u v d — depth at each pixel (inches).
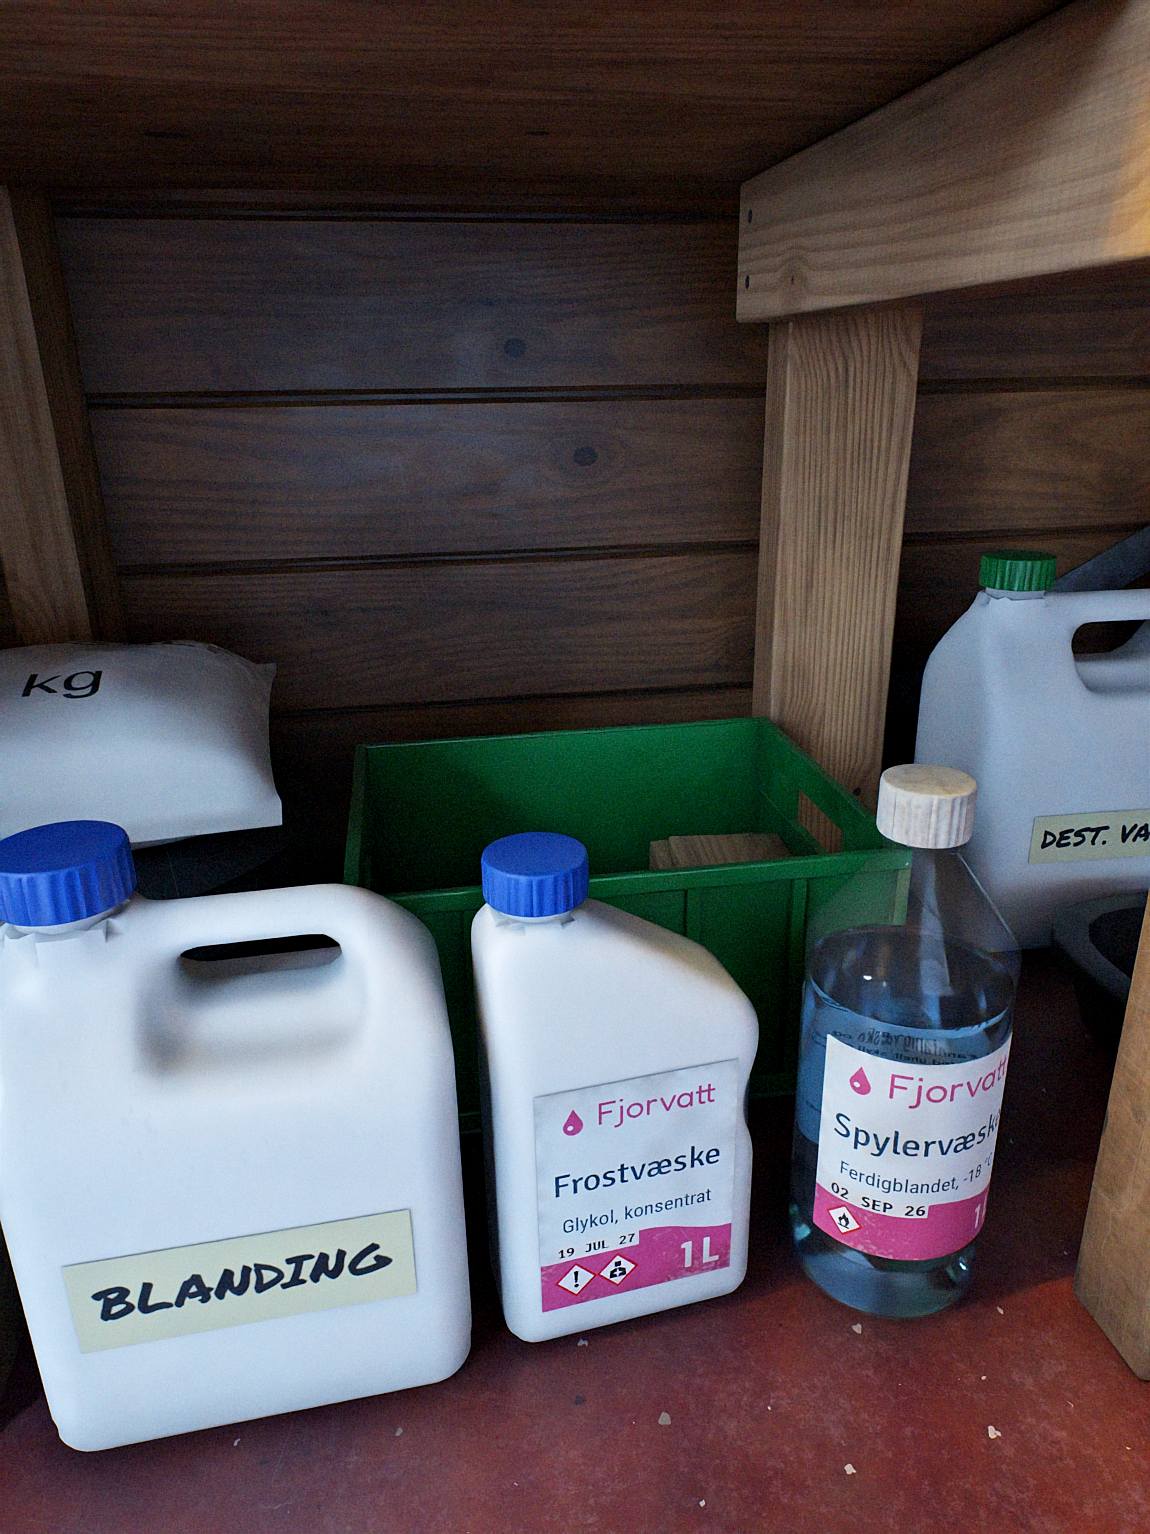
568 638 35.32
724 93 17.50
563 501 33.71
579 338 32.08
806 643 30.24
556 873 15.01
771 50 15.20
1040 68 13.95
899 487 29.11
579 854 15.57
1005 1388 16.96
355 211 30.27
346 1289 15.66
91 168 23.07
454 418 32.27
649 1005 15.91
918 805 15.80
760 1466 15.81
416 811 29.62
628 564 34.80
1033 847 27.80
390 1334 16.16
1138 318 34.87
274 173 23.83
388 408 31.85
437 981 15.96
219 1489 15.61
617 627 35.48
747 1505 15.28
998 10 13.70
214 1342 15.52
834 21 13.99
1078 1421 16.43
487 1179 17.84
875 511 29.23
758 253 24.76
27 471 27.29
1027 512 36.59
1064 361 34.94
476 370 31.88
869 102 18.27
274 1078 14.62
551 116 18.88
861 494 28.99
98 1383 15.34
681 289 32.10
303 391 31.30
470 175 24.35
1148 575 38.27
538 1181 16.28
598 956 15.59
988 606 27.52
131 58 15.20
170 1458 16.07
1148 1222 16.47
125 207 29.14
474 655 34.96
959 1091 16.38
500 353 31.84
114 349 30.04
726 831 31.56
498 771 29.63
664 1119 16.56
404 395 32.20
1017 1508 15.20
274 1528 15.08
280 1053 15.04
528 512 33.64
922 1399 16.80
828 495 28.84
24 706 19.99
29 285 26.20
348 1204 15.17
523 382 32.23
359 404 31.70
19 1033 14.20
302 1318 15.71
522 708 35.86
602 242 31.27
